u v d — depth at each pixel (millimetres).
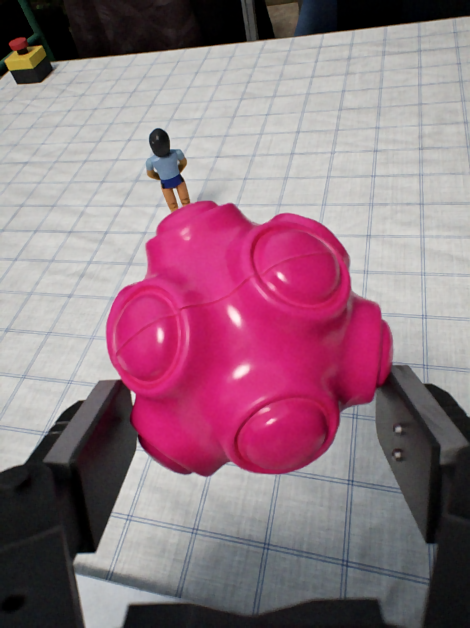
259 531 383
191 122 843
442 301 494
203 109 866
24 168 848
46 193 780
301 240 94
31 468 84
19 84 1110
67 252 668
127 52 1991
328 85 835
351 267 548
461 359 447
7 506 75
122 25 1919
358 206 615
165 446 104
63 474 88
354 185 644
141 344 91
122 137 855
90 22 1898
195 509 404
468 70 777
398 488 384
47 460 87
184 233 105
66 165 827
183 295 92
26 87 1091
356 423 426
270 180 687
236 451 95
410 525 366
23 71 1079
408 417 95
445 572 52
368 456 405
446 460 84
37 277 644
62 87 1053
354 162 677
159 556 385
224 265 97
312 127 757
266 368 92
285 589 354
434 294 502
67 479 88
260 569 365
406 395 100
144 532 400
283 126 776
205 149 776
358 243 571
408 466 98
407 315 491
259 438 90
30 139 918
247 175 706
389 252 552
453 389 430
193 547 385
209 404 95
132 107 926
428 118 712
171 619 56
